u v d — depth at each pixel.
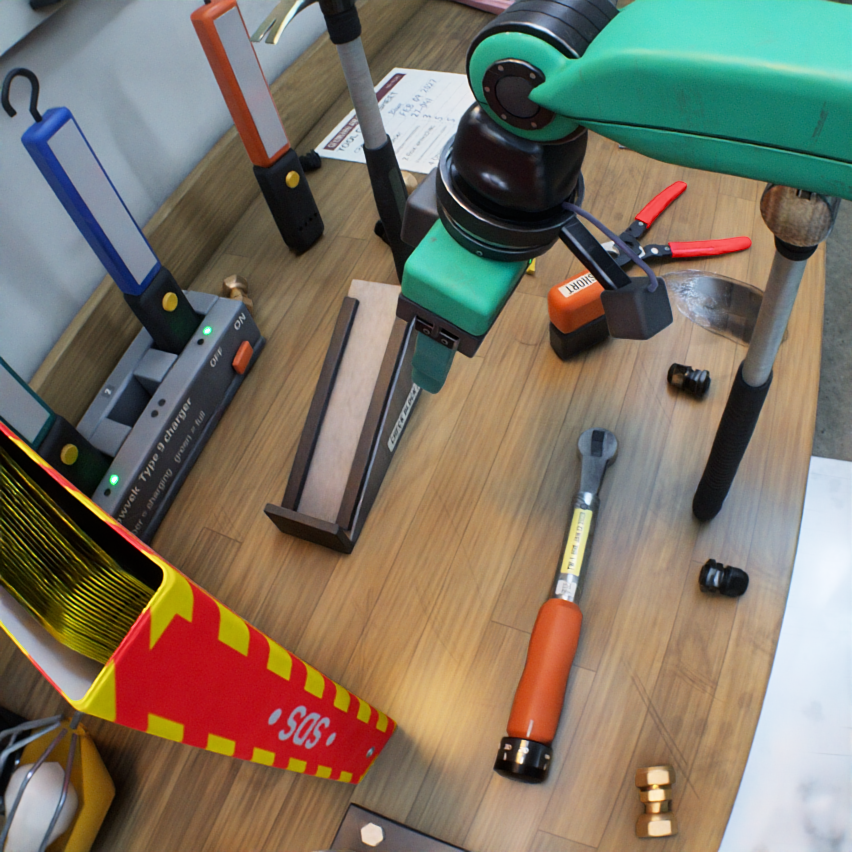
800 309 0.570
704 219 0.647
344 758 0.381
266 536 0.546
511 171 0.271
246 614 0.513
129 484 0.523
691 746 0.404
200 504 0.573
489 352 0.603
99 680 0.177
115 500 0.515
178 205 0.672
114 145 0.591
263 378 0.634
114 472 0.530
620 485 0.515
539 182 0.269
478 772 0.423
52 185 0.434
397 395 0.544
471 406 0.577
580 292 0.526
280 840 0.415
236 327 0.606
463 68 0.873
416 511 0.535
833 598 0.580
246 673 0.247
